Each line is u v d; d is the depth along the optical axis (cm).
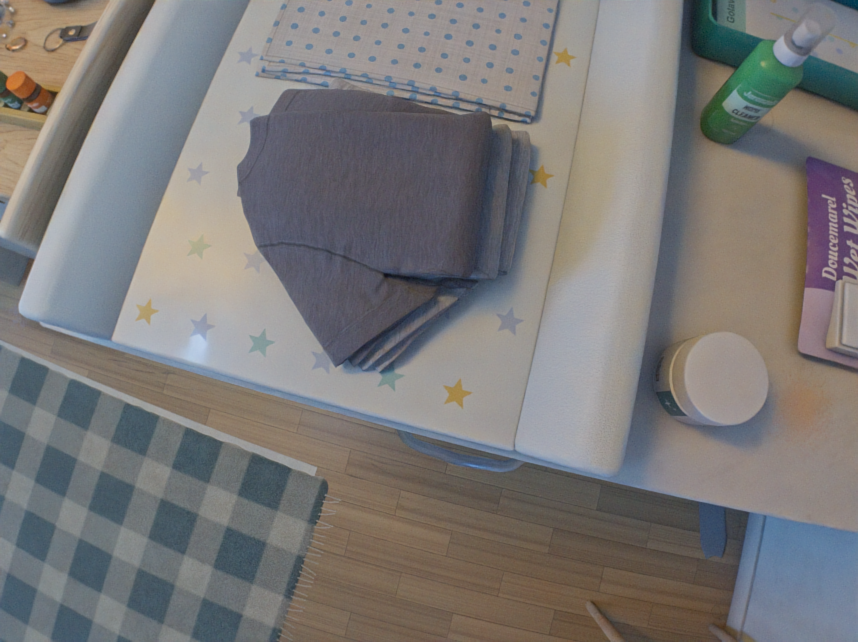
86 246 33.3
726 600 113.0
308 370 34.1
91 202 33.4
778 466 34.2
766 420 34.8
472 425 33.2
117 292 35.0
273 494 120.2
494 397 33.5
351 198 31.3
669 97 33.4
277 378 34.1
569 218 35.4
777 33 39.0
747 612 106.8
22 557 117.5
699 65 40.9
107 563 117.2
